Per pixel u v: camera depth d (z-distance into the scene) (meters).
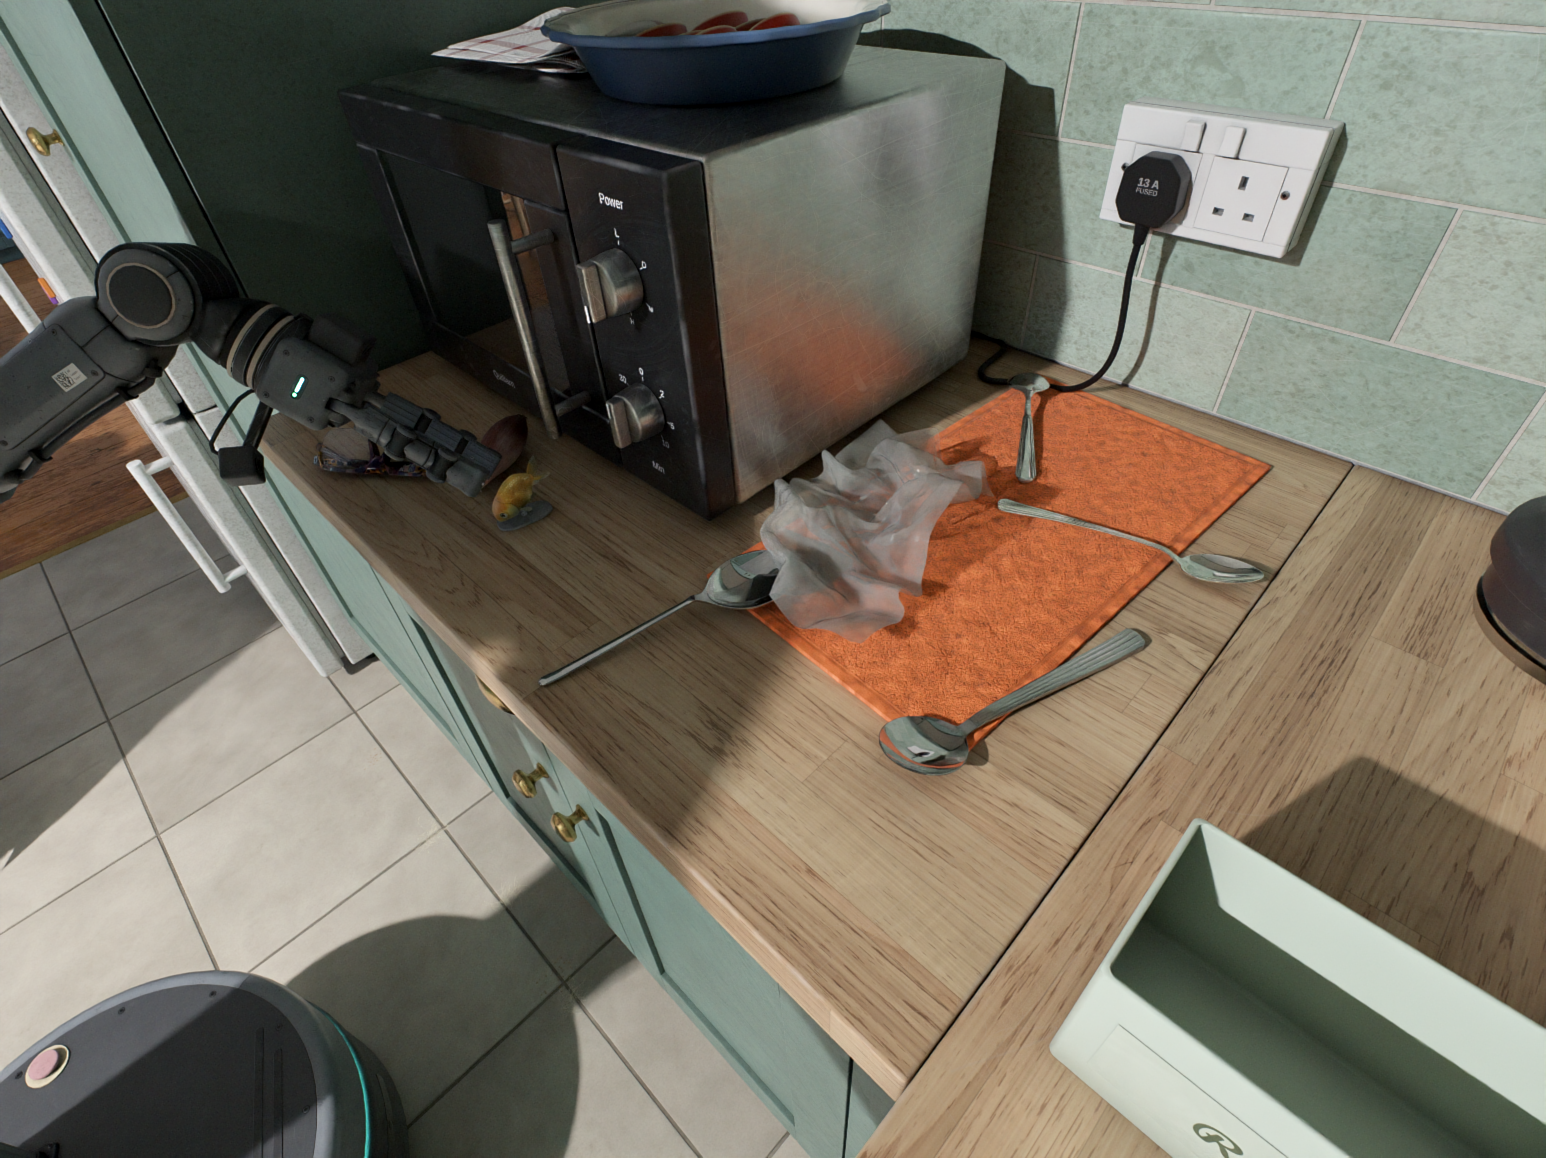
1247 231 0.575
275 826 1.468
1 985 1.269
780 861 0.411
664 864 0.447
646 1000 1.208
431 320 0.800
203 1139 0.878
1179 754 0.445
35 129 0.955
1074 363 0.772
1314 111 0.539
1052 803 0.427
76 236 1.081
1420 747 0.440
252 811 1.494
